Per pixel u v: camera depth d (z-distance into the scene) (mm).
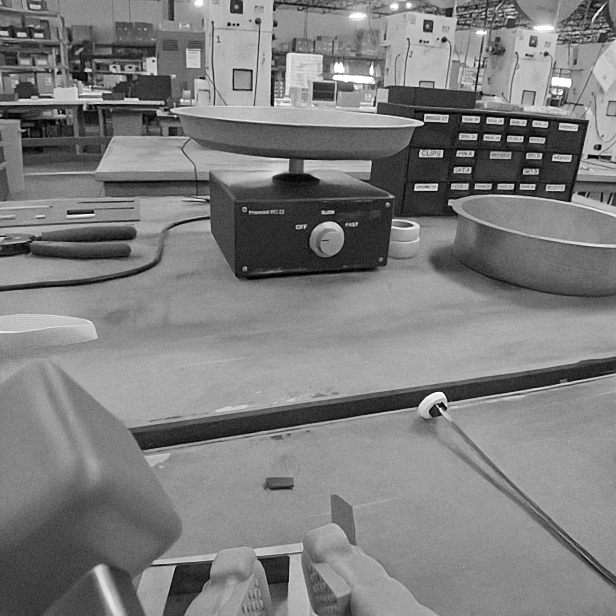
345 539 175
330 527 181
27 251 674
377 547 274
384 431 367
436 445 356
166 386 405
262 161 2310
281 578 237
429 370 450
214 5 2271
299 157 540
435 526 289
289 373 432
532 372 462
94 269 634
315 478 320
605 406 410
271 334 497
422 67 2693
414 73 2694
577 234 821
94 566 56
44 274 611
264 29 2382
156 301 555
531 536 284
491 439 365
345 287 622
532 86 2939
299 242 618
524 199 843
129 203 945
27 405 57
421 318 550
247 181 672
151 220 858
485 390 452
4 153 4501
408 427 373
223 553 177
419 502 306
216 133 543
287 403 392
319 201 604
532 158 1000
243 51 2396
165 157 2271
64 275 611
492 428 377
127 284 595
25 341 210
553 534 285
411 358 468
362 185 690
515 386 462
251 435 355
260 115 781
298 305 565
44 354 440
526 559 268
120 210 894
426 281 657
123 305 541
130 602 57
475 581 255
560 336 527
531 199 841
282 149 527
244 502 299
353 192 642
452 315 562
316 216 611
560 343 512
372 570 161
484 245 675
